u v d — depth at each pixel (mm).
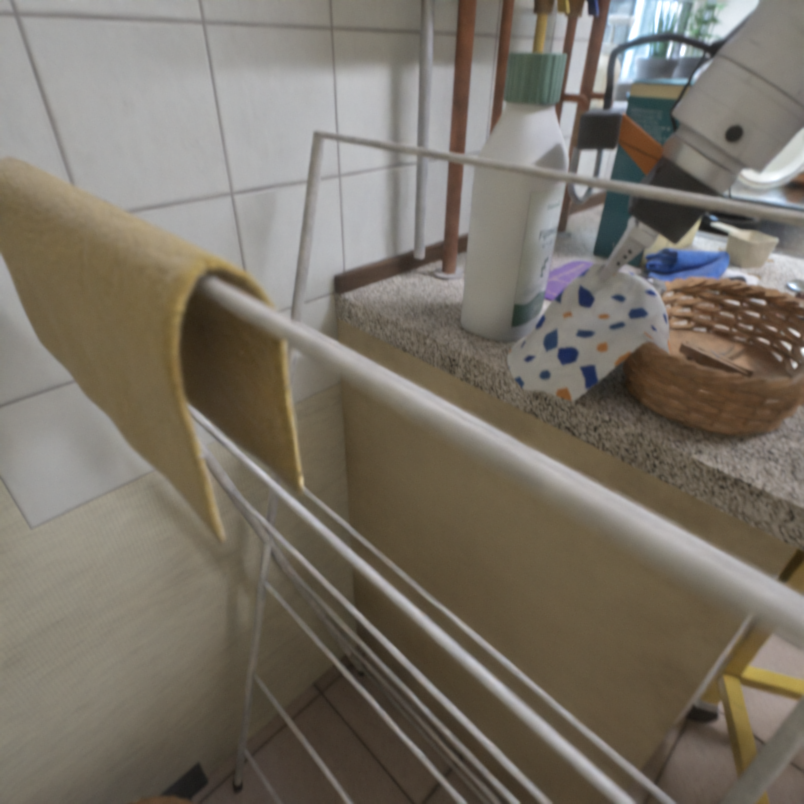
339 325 740
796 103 364
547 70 466
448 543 764
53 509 560
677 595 504
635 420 477
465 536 725
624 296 512
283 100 551
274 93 541
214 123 511
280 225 612
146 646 744
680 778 1013
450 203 708
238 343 245
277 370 229
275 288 644
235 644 892
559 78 477
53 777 722
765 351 572
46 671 640
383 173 689
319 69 565
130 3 425
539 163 491
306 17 531
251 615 890
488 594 741
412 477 762
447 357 603
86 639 663
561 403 511
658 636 543
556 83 476
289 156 583
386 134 666
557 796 832
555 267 813
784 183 1396
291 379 638
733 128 374
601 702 655
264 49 515
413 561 863
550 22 798
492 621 762
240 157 544
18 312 460
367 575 318
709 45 407
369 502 892
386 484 825
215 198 543
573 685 683
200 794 981
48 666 639
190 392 329
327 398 796
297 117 570
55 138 427
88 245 230
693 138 406
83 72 422
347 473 908
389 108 652
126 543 645
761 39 360
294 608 976
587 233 968
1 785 664
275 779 1003
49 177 291
